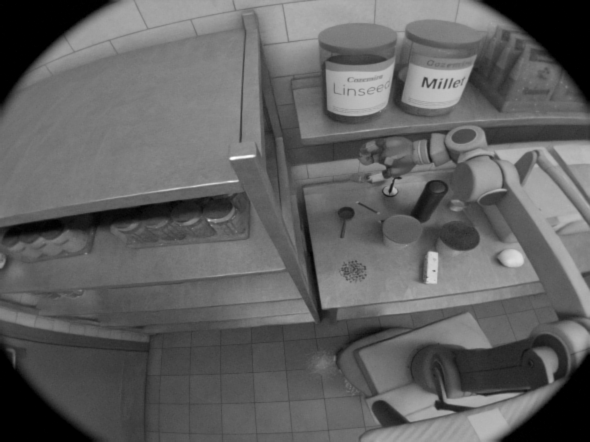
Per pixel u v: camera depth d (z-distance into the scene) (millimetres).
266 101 734
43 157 379
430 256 948
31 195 334
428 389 620
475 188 428
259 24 569
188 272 637
